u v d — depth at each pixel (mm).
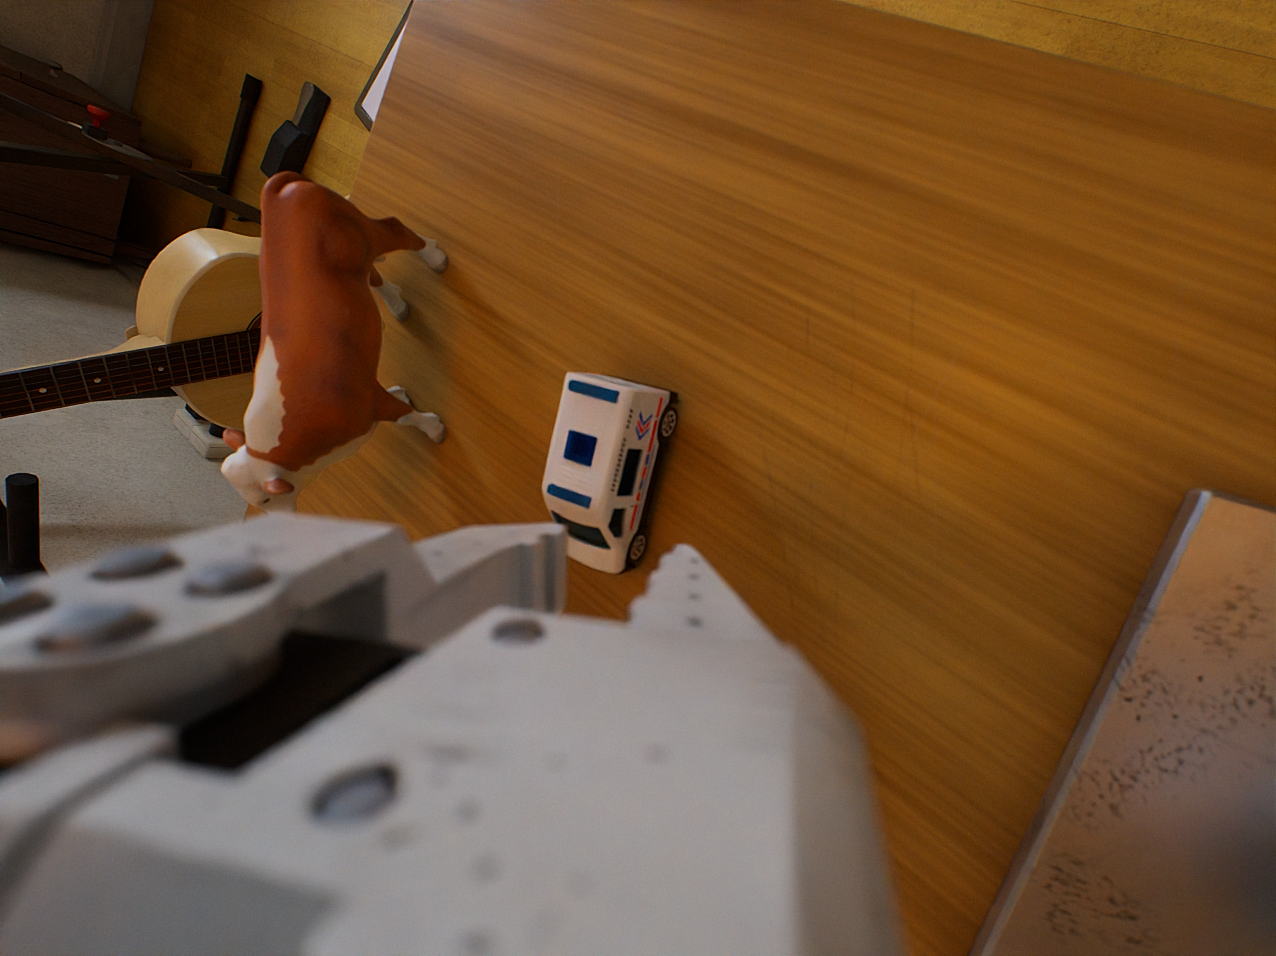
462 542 102
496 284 266
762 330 211
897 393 191
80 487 921
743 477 216
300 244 225
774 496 211
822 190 200
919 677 190
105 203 1615
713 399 220
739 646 51
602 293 241
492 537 108
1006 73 175
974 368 181
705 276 220
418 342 290
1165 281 160
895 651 193
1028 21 794
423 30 283
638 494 216
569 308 249
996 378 179
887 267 192
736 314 215
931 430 187
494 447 269
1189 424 158
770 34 207
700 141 220
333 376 231
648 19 229
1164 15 730
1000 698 180
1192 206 157
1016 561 177
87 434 1038
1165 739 151
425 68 283
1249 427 153
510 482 266
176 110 1772
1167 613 150
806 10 201
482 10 266
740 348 215
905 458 191
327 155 1460
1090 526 169
